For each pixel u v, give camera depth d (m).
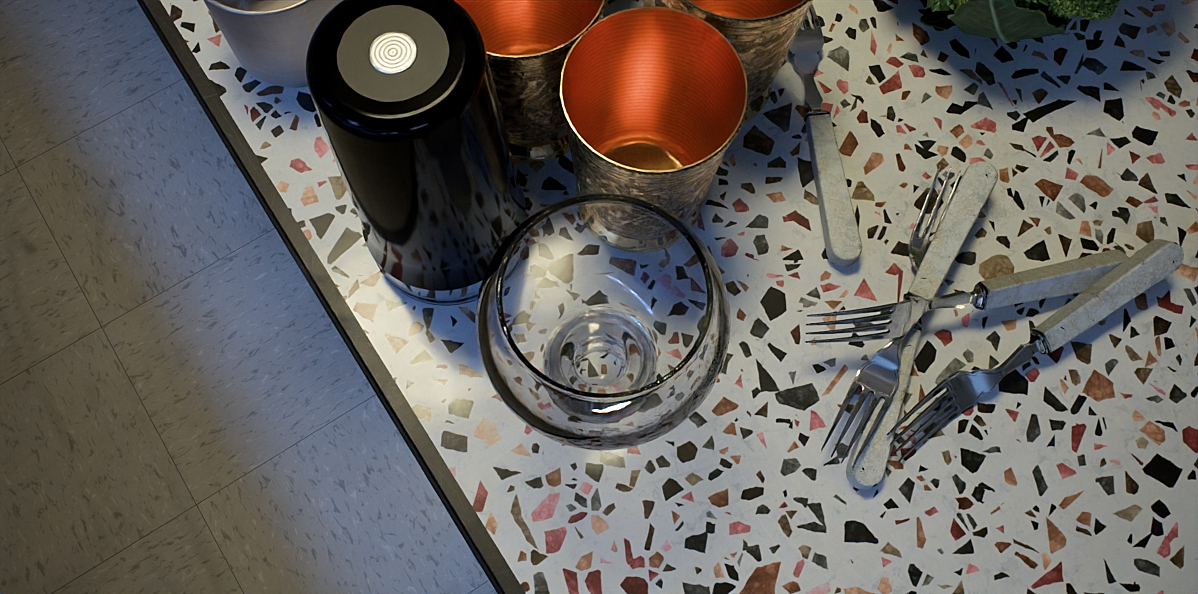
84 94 1.623
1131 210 0.583
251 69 0.595
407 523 1.413
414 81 0.401
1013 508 0.530
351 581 1.389
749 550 0.523
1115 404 0.547
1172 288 0.568
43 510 1.418
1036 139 0.597
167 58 1.644
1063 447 0.540
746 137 0.597
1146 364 0.554
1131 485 0.533
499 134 0.454
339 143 0.417
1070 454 0.538
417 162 0.416
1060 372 0.553
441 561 1.397
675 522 0.527
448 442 0.540
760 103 0.596
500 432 0.541
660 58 0.517
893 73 0.610
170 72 1.636
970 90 0.607
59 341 1.494
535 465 0.536
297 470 1.436
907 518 0.528
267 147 0.594
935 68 0.611
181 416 1.460
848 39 0.617
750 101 0.577
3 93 1.623
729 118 0.501
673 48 0.508
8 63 1.640
